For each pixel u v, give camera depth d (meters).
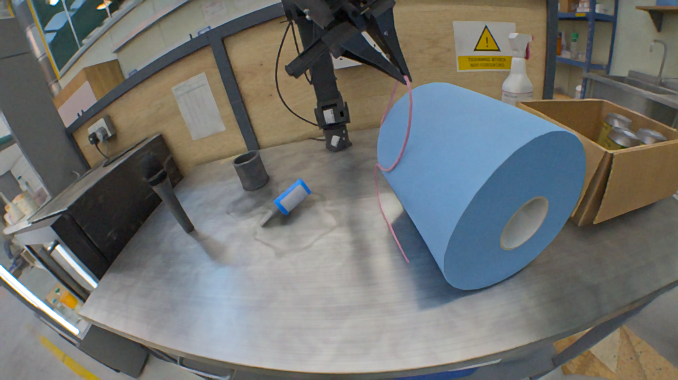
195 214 0.523
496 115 0.165
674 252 0.137
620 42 0.828
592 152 0.196
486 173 0.144
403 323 0.234
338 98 0.514
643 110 0.627
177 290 0.335
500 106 0.176
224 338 0.256
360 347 0.223
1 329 1.177
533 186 0.154
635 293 0.140
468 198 0.153
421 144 0.220
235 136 0.750
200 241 0.432
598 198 0.213
